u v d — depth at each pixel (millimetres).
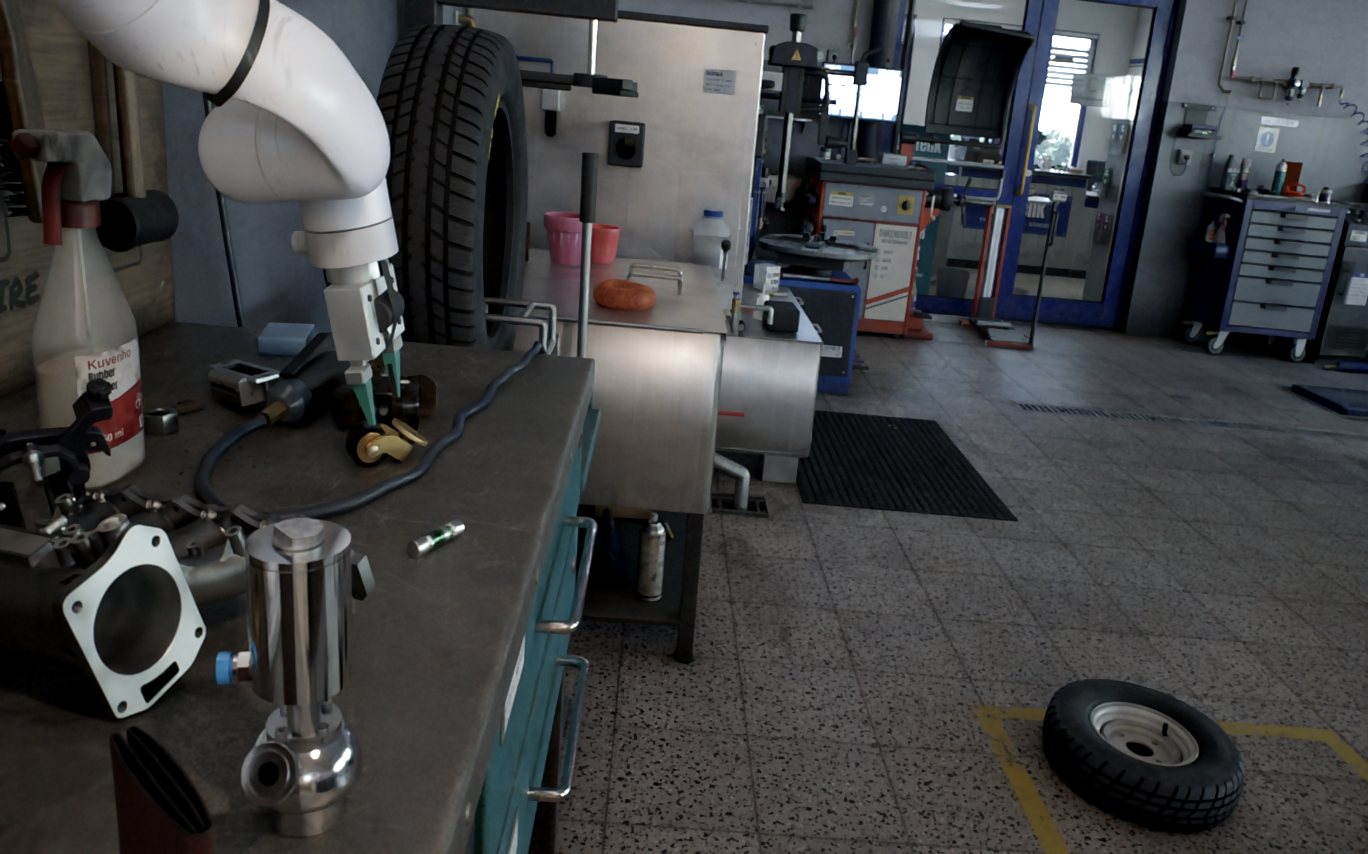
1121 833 1961
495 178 1942
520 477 921
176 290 1397
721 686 2326
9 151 943
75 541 515
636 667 2369
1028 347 6307
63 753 505
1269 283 6536
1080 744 2053
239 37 625
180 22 598
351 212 813
